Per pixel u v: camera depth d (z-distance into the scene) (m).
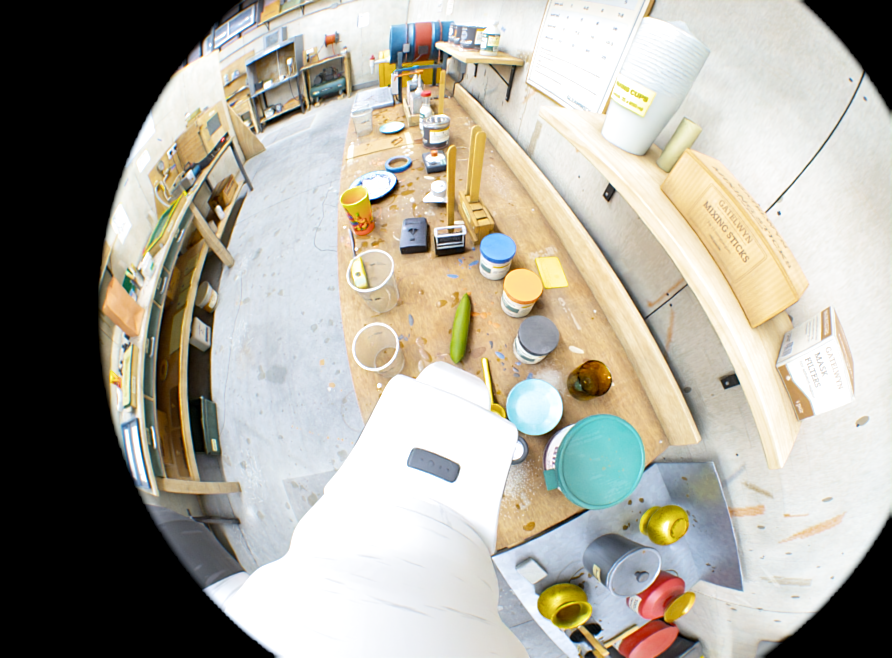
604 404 0.569
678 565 0.452
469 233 0.702
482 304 0.623
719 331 0.232
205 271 1.185
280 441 0.968
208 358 0.954
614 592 0.309
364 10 1.627
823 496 0.151
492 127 0.911
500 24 0.612
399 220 0.691
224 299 1.178
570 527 0.505
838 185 0.125
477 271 0.662
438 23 0.766
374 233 0.655
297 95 2.457
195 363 0.878
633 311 0.579
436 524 0.068
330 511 0.055
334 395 1.194
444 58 0.951
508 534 0.403
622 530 0.511
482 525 0.086
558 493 0.461
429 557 0.051
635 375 0.618
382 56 1.191
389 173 0.747
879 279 0.092
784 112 0.152
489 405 0.160
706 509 0.434
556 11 0.384
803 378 0.174
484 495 0.093
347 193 0.558
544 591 0.377
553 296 0.673
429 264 0.644
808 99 0.097
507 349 0.586
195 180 0.682
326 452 1.040
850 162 0.086
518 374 0.564
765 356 0.215
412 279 0.616
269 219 1.582
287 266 1.447
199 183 0.705
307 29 1.303
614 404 0.574
